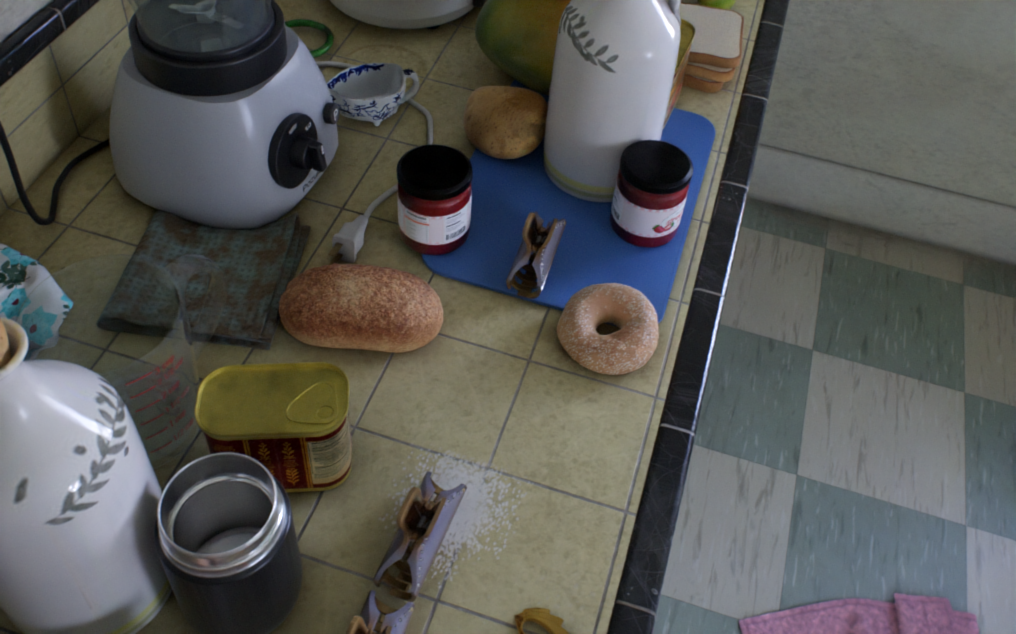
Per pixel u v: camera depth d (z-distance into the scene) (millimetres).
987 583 1695
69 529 538
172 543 563
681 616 1618
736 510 1759
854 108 2103
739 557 1697
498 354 825
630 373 821
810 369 1990
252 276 853
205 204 866
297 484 715
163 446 713
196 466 604
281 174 864
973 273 2210
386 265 884
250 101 828
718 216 957
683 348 842
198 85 814
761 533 1731
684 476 757
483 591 683
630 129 888
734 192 982
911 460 1856
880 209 2239
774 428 1885
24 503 516
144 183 877
